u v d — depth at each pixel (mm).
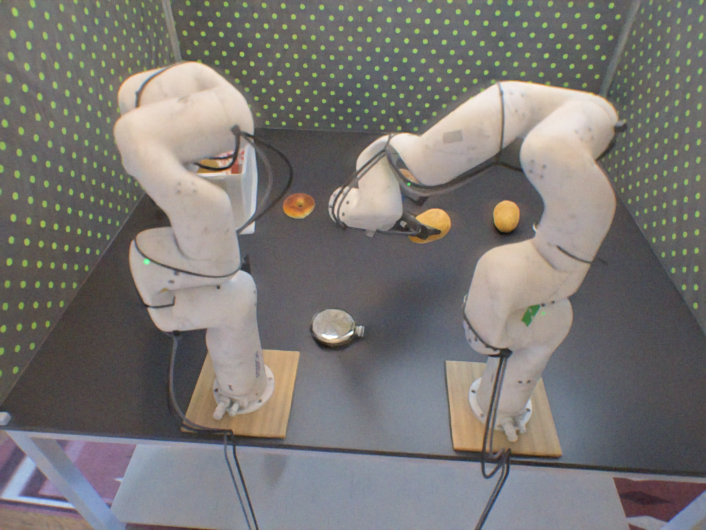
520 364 831
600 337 1138
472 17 1594
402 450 925
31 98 1027
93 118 1255
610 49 1632
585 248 652
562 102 674
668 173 1327
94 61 1246
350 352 1096
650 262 1339
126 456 1780
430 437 945
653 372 1066
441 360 1083
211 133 626
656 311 1202
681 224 1260
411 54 1684
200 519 1408
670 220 1307
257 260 1323
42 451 1046
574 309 1203
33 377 1035
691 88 1249
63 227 1157
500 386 753
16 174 996
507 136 670
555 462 911
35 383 1024
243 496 1458
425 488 1483
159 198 612
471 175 709
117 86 1362
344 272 1292
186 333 1130
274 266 1306
